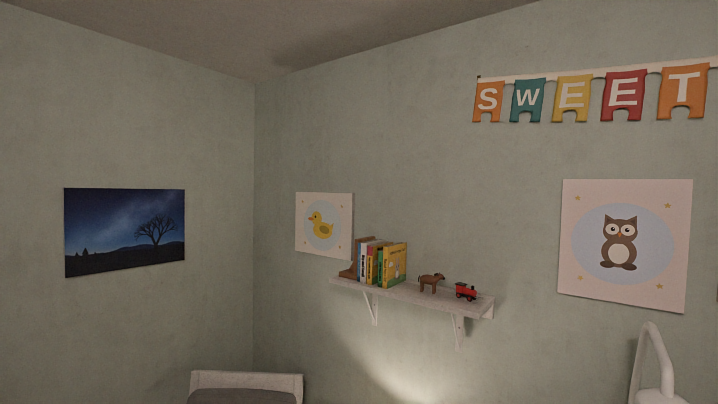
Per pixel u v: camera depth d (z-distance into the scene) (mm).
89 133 1212
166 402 1481
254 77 1708
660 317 814
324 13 1071
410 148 1236
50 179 1126
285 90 1657
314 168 1543
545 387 974
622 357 861
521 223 1009
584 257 894
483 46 1067
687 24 771
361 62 1367
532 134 986
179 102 1480
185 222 1526
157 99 1403
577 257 904
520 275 1013
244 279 1807
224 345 1719
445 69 1147
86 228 1201
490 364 1072
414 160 1227
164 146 1436
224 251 1699
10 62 1028
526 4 986
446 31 1142
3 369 1041
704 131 759
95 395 1255
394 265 1156
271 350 1765
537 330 986
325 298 1515
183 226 1499
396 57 1265
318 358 1551
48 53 1104
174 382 1509
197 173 1564
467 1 982
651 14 812
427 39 1186
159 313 1445
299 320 1625
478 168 1085
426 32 1184
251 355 1864
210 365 1656
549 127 958
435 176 1178
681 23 778
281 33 1216
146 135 1374
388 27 1154
